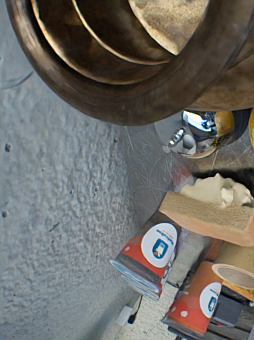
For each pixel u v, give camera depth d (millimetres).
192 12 124
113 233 433
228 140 186
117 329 801
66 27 62
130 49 122
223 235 244
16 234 176
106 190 340
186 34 129
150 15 120
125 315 748
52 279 266
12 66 107
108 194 352
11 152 142
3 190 145
